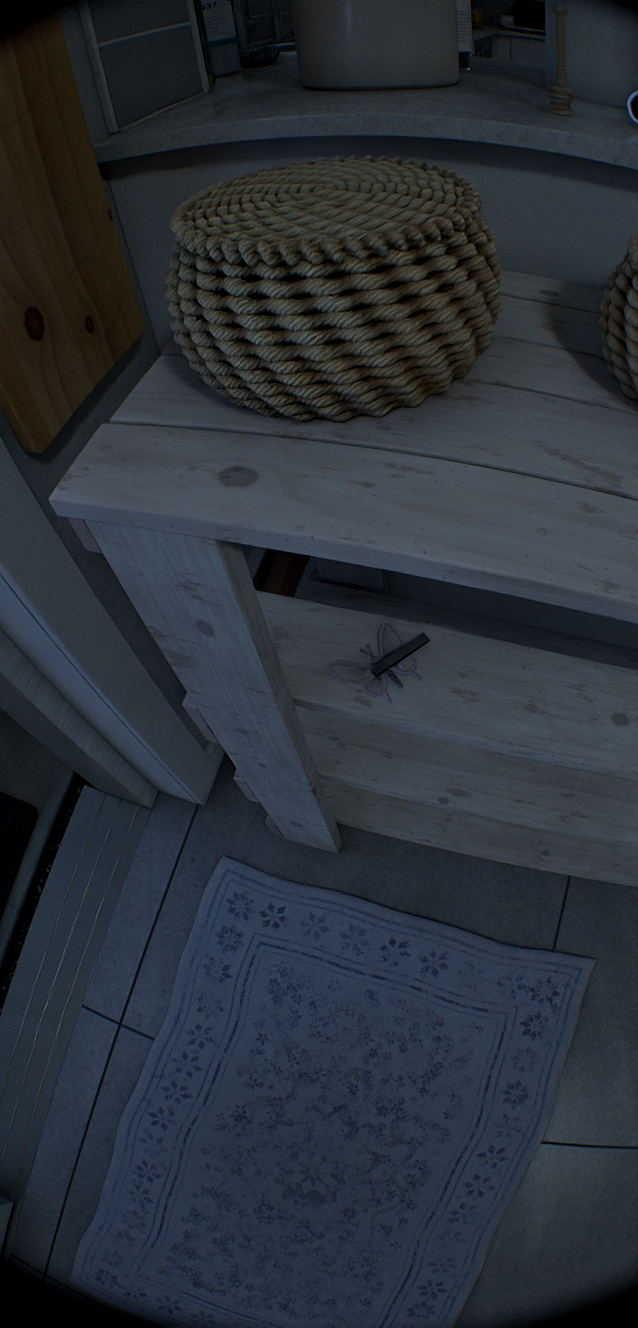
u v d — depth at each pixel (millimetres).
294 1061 788
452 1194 652
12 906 933
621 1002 787
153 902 932
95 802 1023
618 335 311
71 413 470
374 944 872
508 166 355
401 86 392
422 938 867
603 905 870
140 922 916
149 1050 806
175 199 445
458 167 368
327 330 278
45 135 306
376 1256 599
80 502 327
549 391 343
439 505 302
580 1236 579
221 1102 756
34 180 322
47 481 508
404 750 716
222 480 323
